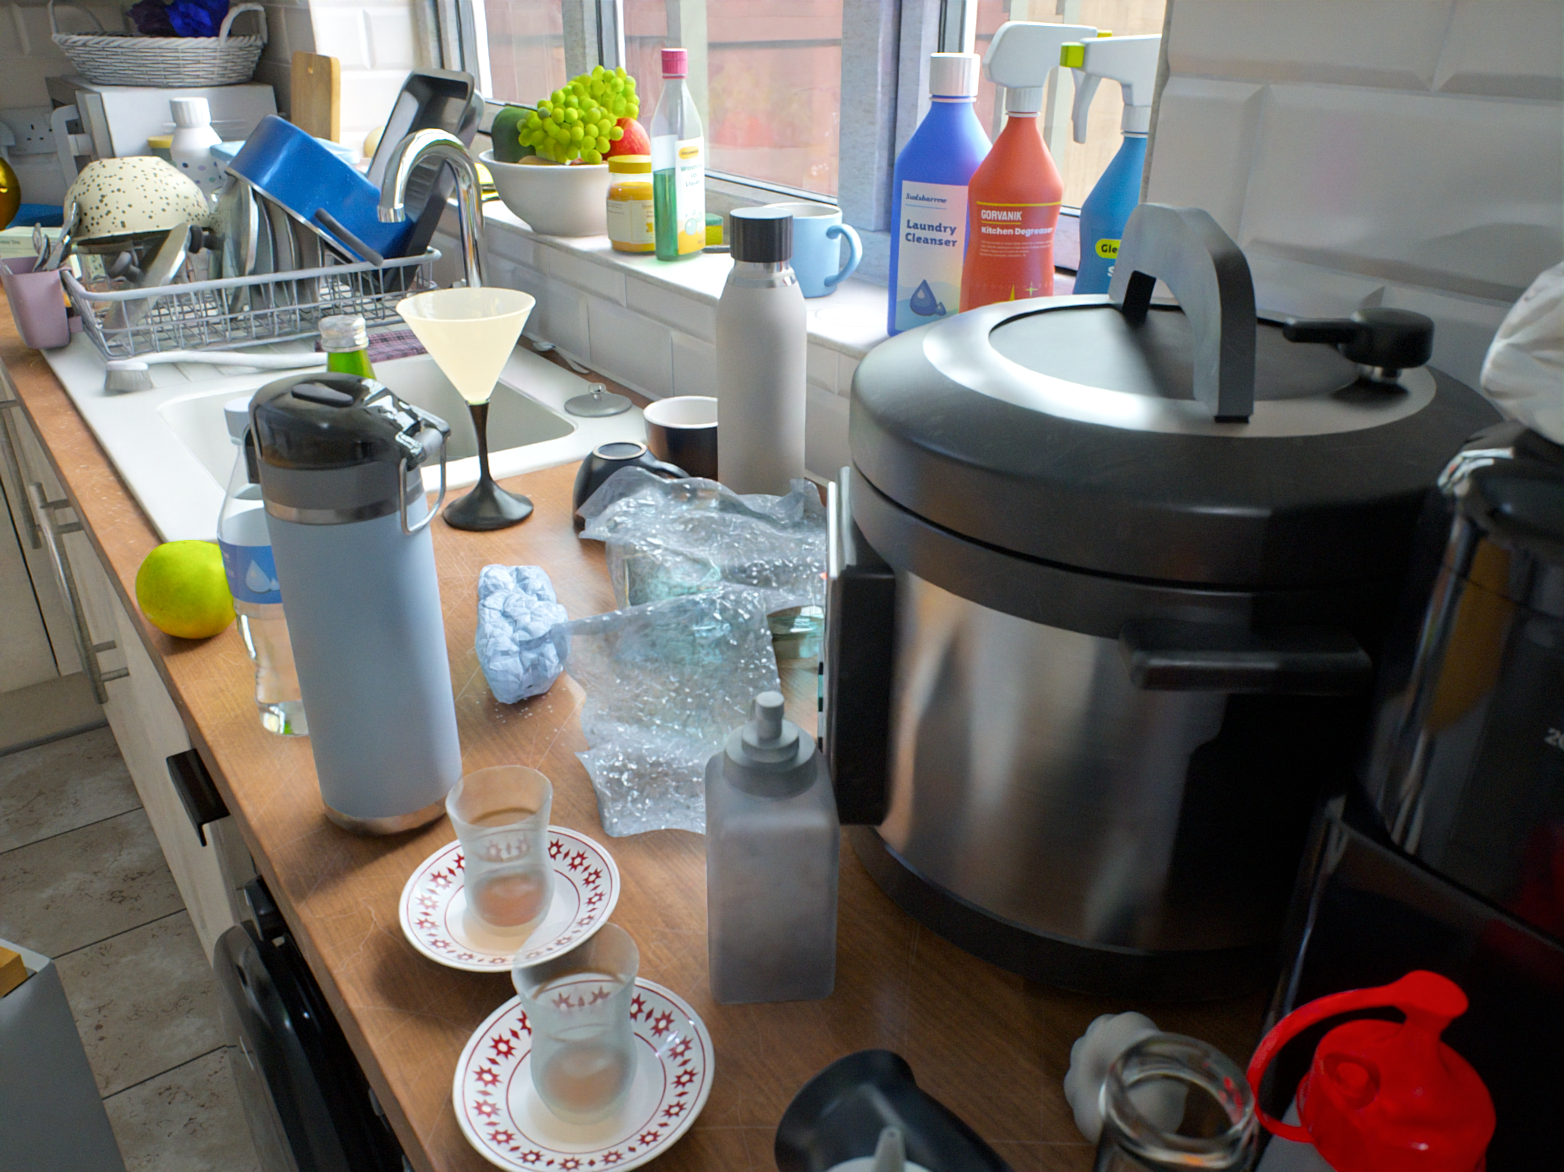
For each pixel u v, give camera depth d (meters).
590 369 1.518
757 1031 0.567
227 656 0.874
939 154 1.015
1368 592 0.473
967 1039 0.564
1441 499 0.355
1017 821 0.544
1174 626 0.468
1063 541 0.474
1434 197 0.653
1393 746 0.378
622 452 1.078
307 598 0.615
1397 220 0.672
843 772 0.606
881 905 0.645
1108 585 0.474
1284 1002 0.434
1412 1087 0.334
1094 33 0.911
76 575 1.789
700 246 1.416
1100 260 0.888
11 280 1.465
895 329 1.102
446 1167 0.501
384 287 1.704
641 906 0.643
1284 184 0.720
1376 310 0.531
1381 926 0.391
